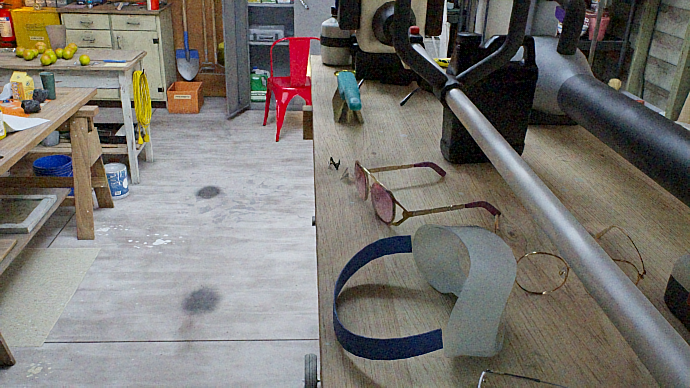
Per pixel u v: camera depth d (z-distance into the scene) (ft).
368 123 3.603
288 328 8.882
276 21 19.084
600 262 1.281
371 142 3.297
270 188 13.429
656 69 14.099
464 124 2.285
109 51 13.424
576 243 1.370
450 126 2.961
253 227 11.724
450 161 3.028
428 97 4.180
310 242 11.256
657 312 1.125
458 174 2.918
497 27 4.591
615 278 1.224
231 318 9.058
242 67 17.874
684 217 2.562
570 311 1.909
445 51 16.579
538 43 3.578
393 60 4.509
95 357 8.170
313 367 7.204
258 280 10.026
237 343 8.534
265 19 19.039
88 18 17.152
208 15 18.942
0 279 9.802
